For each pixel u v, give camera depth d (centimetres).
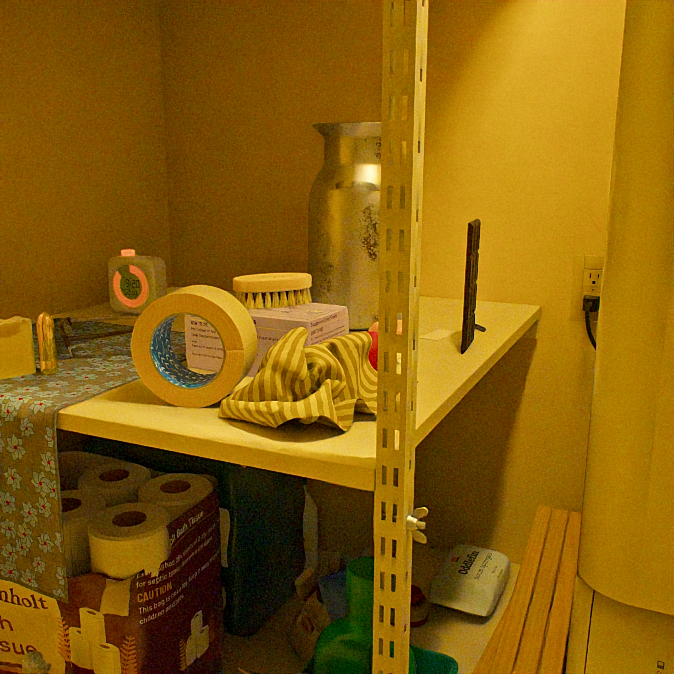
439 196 135.4
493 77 127.2
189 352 90.8
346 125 104.7
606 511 60.5
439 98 131.7
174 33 138.7
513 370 136.4
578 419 133.3
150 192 142.1
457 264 136.7
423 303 133.3
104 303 132.4
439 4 128.4
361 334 79.6
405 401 58.8
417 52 53.1
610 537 60.5
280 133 133.9
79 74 122.7
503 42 125.3
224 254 144.3
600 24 118.7
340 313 89.1
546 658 92.0
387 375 59.0
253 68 133.4
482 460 142.7
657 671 61.1
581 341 130.2
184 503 102.5
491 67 127.0
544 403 135.3
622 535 59.7
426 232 137.9
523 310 127.3
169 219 147.9
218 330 74.1
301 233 136.3
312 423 72.1
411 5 52.2
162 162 144.4
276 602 126.5
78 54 122.1
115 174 132.8
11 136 111.7
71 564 98.0
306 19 127.4
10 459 78.9
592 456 61.8
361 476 61.9
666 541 58.1
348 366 77.3
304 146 132.5
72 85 121.6
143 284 120.3
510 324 116.3
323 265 110.3
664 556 58.4
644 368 56.3
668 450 56.6
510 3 123.6
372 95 125.3
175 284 150.7
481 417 140.9
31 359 87.8
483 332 110.8
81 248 127.1
